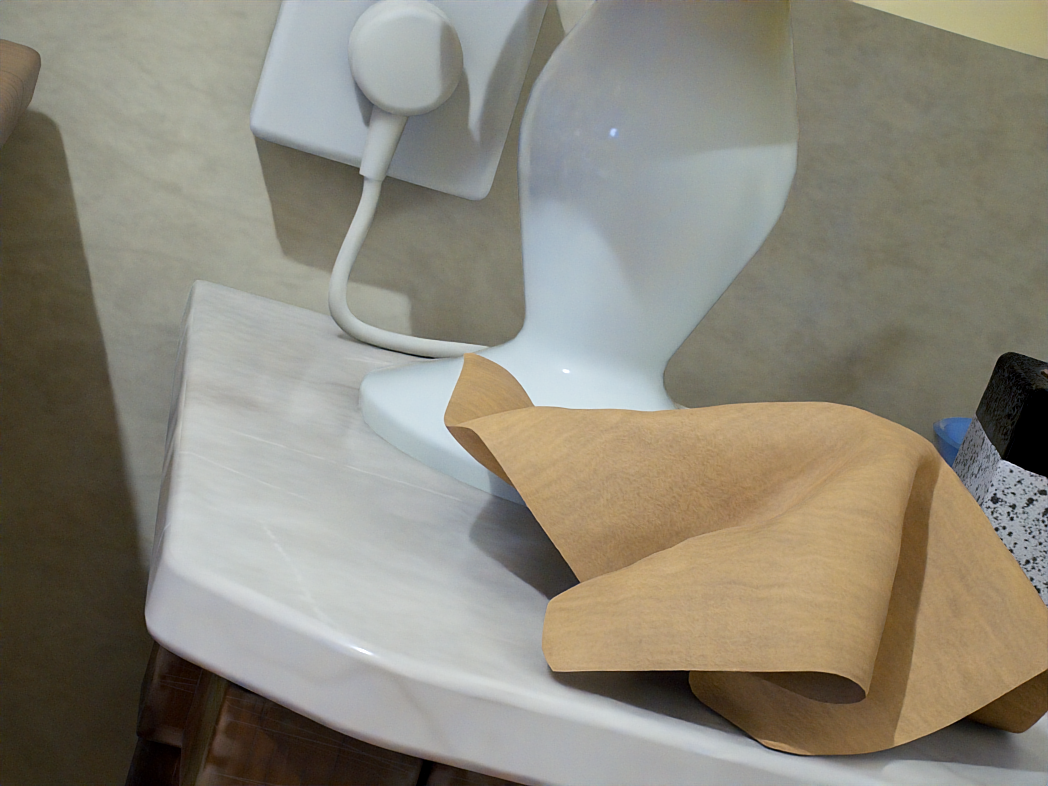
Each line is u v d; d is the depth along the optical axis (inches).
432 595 24.31
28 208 35.31
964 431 35.39
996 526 28.88
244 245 35.71
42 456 36.12
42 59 34.87
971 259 36.75
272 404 29.56
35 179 35.23
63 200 35.33
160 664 34.06
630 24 28.99
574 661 22.81
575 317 29.70
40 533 36.37
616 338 29.70
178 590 23.04
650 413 24.95
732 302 36.56
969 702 24.01
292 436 28.44
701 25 28.81
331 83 34.13
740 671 24.00
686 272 29.32
